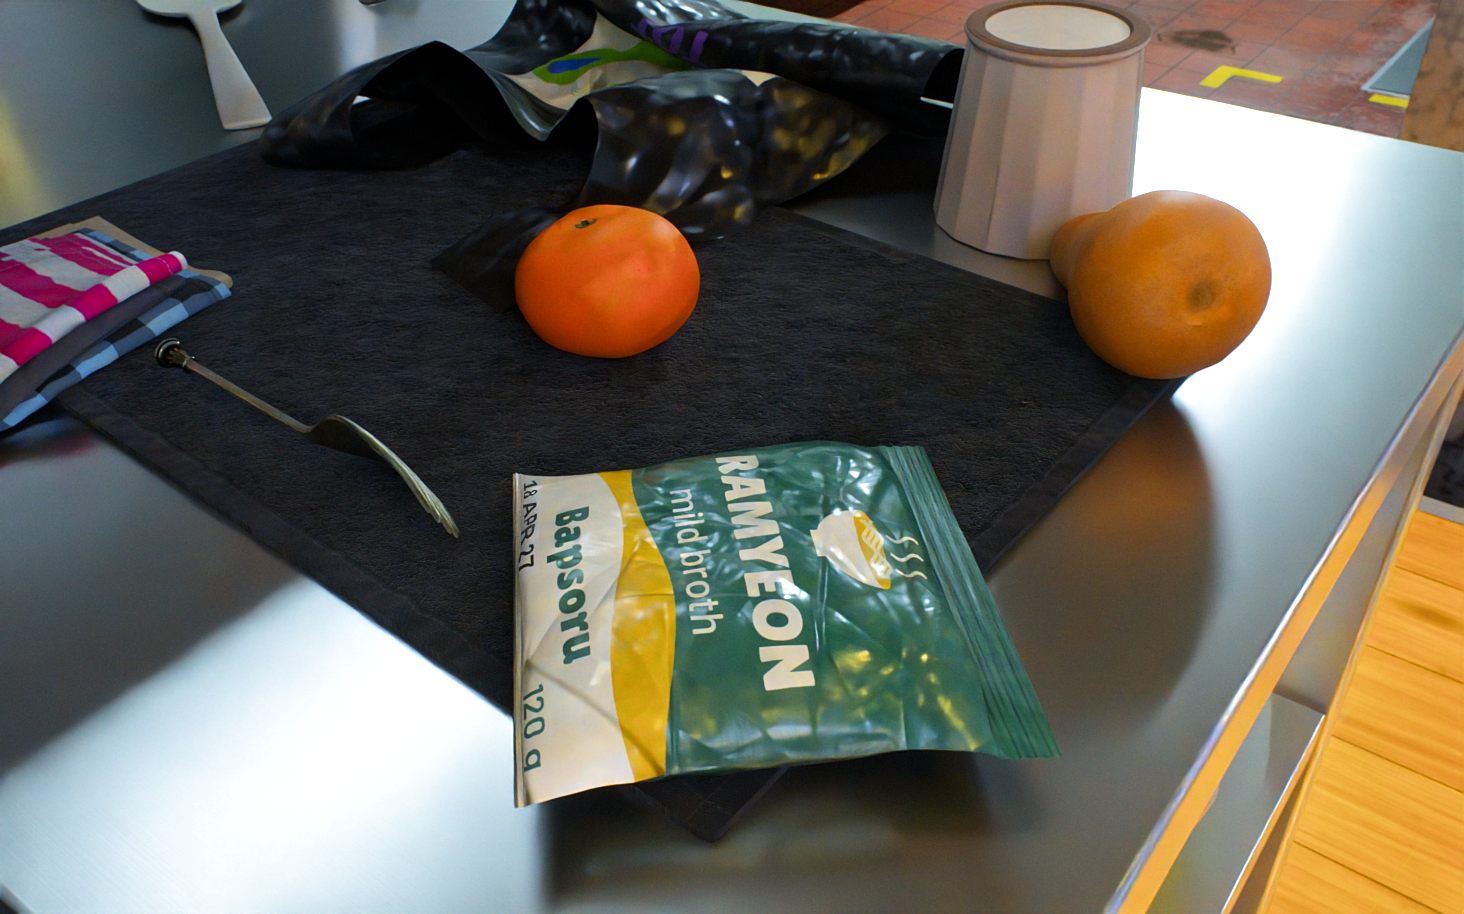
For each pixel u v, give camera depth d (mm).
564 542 377
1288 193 624
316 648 388
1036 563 414
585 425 472
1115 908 315
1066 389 487
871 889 318
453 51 664
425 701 370
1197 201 459
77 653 388
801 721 328
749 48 676
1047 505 432
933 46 623
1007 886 319
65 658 386
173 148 687
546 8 813
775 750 328
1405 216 602
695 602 350
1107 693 369
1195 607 397
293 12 865
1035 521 428
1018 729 338
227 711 368
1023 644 385
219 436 470
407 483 410
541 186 637
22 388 477
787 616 347
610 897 317
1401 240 584
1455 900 1170
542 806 340
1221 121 695
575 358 509
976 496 436
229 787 347
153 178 648
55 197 640
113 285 497
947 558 393
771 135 632
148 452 463
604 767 322
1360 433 468
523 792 321
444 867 325
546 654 347
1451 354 511
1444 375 513
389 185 640
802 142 634
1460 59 1518
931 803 339
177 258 511
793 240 587
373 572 409
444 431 471
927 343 514
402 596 400
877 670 337
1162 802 338
